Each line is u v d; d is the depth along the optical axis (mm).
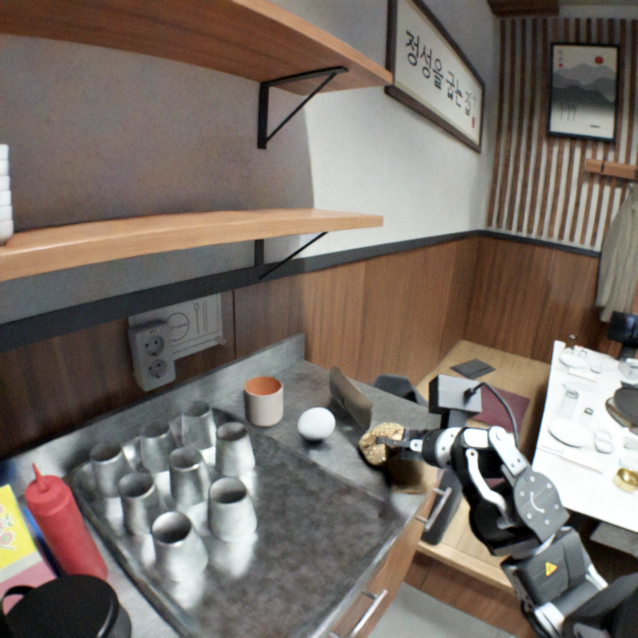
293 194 842
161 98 518
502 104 2089
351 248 1107
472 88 1746
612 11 1442
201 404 646
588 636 173
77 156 442
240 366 814
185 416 608
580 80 1711
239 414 747
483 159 2211
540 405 1834
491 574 893
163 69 501
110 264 534
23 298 430
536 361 2393
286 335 955
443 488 941
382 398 835
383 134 1100
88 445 541
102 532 402
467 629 935
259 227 463
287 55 507
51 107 388
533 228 2221
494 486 351
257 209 721
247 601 357
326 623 337
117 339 575
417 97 1223
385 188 1192
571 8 1592
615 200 1819
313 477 575
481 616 952
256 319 849
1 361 417
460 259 2188
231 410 759
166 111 533
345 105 908
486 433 346
